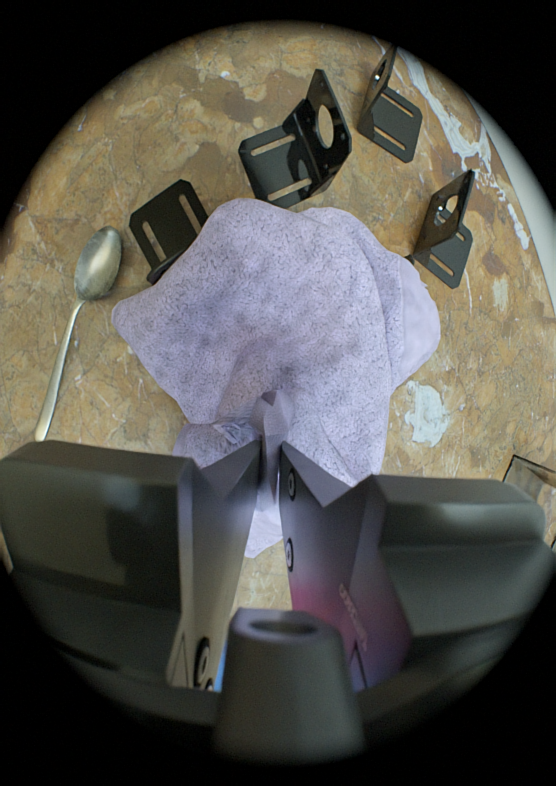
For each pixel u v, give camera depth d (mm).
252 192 188
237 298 152
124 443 192
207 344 170
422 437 237
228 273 136
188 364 172
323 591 53
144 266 181
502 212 228
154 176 175
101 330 180
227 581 65
